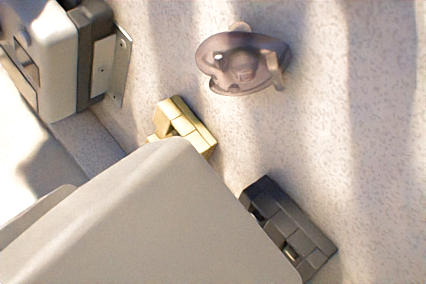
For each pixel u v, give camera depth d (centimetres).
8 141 52.1
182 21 33.8
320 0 24.1
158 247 10.1
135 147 50.7
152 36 37.8
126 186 10.2
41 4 38.7
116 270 9.2
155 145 12.4
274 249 13.5
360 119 25.7
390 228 27.8
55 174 51.3
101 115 53.8
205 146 36.7
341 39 24.2
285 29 26.8
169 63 37.7
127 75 44.3
